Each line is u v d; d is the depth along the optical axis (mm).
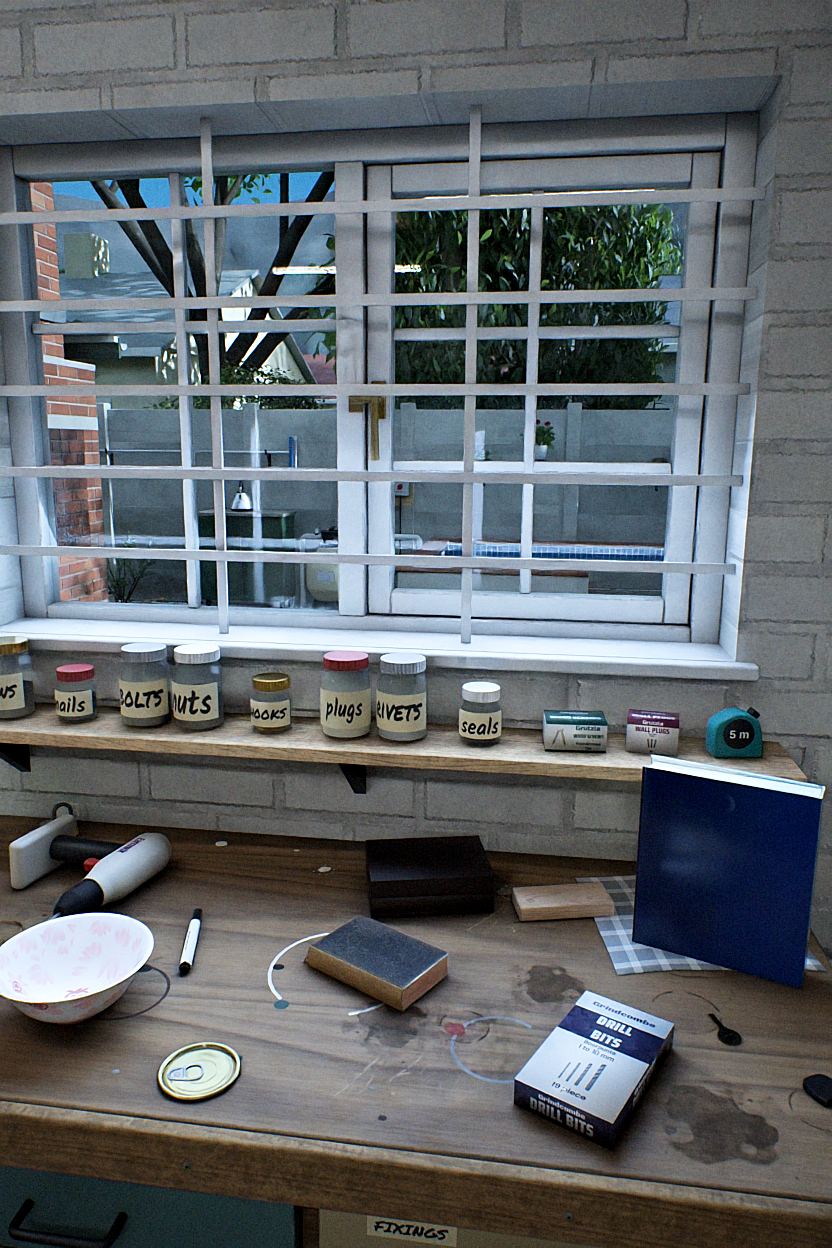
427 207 1262
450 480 1333
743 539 1252
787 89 1128
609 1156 788
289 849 1383
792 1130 820
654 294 1240
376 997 1006
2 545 1465
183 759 1441
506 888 1264
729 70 1133
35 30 1252
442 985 1037
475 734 1247
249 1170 803
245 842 1406
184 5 1216
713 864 1058
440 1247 819
